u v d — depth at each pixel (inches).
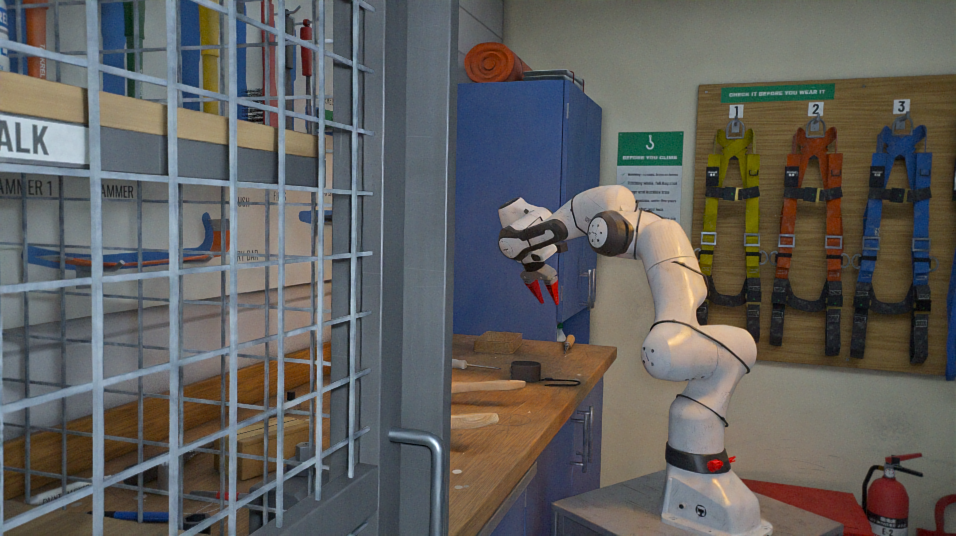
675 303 59.24
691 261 61.02
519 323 99.80
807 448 114.32
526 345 91.75
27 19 39.37
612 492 64.39
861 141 108.95
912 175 105.95
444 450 25.05
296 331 20.35
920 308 105.90
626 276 121.48
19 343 42.25
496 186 99.73
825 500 107.88
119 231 47.55
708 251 114.09
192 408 54.77
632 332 121.69
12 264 40.75
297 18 65.54
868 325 110.02
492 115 99.34
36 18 39.41
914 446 109.77
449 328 26.25
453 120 25.75
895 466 104.49
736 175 114.55
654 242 62.01
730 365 58.40
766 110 112.71
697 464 57.87
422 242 25.89
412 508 26.60
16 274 40.99
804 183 111.62
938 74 106.17
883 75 108.28
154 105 18.19
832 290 109.03
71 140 15.98
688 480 58.09
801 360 113.15
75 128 16.06
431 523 25.14
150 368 15.28
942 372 107.43
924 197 104.76
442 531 25.15
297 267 67.10
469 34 109.90
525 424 57.49
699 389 59.98
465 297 102.05
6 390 41.66
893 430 110.50
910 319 108.29
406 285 26.18
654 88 118.40
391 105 24.53
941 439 108.65
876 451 111.37
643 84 118.91
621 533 56.22
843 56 109.75
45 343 43.81
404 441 25.31
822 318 111.90
